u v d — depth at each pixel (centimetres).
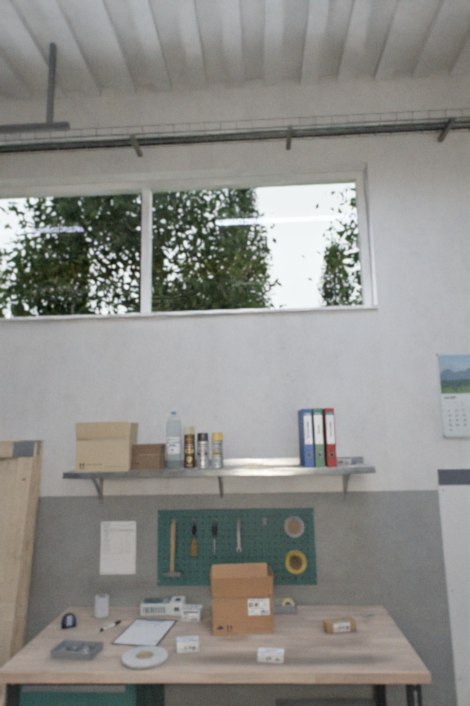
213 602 237.0
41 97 338.6
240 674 197.7
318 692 267.1
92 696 202.4
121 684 200.5
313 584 274.2
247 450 290.9
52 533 288.8
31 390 304.0
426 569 274.7
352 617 253.9
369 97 325.5
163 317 307.4
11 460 291.4
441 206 310.1
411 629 270.0
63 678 200.9
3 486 286.7
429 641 268.5
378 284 303.7
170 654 215.8
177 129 329.0
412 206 311.1
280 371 297.8
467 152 315.3
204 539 281.3
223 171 325.4
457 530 276.2
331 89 328.0
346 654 212.0
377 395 292.4
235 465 289.4
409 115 321.8
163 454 279.9
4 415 302.2
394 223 309.9
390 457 286.0
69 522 289.3
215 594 237.0
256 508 285.1
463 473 281.1
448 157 315.4
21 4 271.0
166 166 324.8
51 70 287.1
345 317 301.3
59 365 305.7
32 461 288.4
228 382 298.4
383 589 274.2
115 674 200.1
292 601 263.2
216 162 323.4
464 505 278.2
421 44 305.5
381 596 273.6
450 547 274.9
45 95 338.7
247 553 278.8
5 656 255.7
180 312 304.8
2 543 276.3
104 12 270.4
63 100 337.3
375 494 282.9
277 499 285.3
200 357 301.9
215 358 301.3
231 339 302.8
